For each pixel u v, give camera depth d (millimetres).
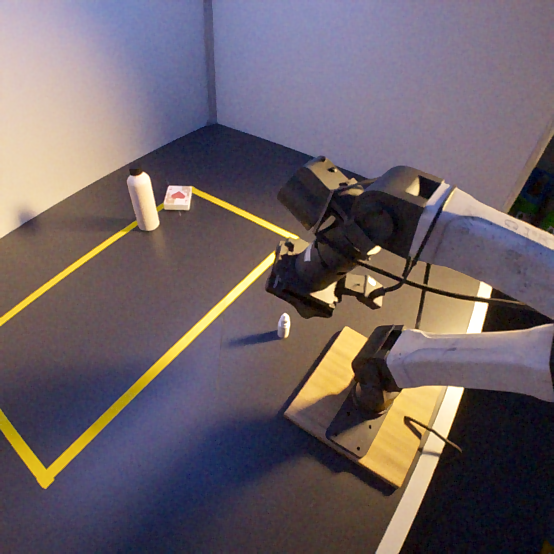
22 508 401
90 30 694
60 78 699
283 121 1061
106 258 732
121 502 424
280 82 973
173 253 752
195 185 935
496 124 699
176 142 1111
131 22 764
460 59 659
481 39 608
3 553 364
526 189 1473
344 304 684
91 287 675
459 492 1161
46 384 529
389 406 512
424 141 838
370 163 979
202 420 515
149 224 782
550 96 594
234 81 1062
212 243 780
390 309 681
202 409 527
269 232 816
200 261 740
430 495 1157
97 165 918
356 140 957
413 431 504
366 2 691
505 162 739
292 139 1087
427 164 874
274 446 495
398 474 460
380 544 409
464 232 256
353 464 481
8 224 767
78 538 387
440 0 605
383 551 403
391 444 490
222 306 663
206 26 955
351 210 311
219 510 430
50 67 667
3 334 585
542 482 1173
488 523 1080
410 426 509
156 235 790
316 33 811
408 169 308
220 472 465
